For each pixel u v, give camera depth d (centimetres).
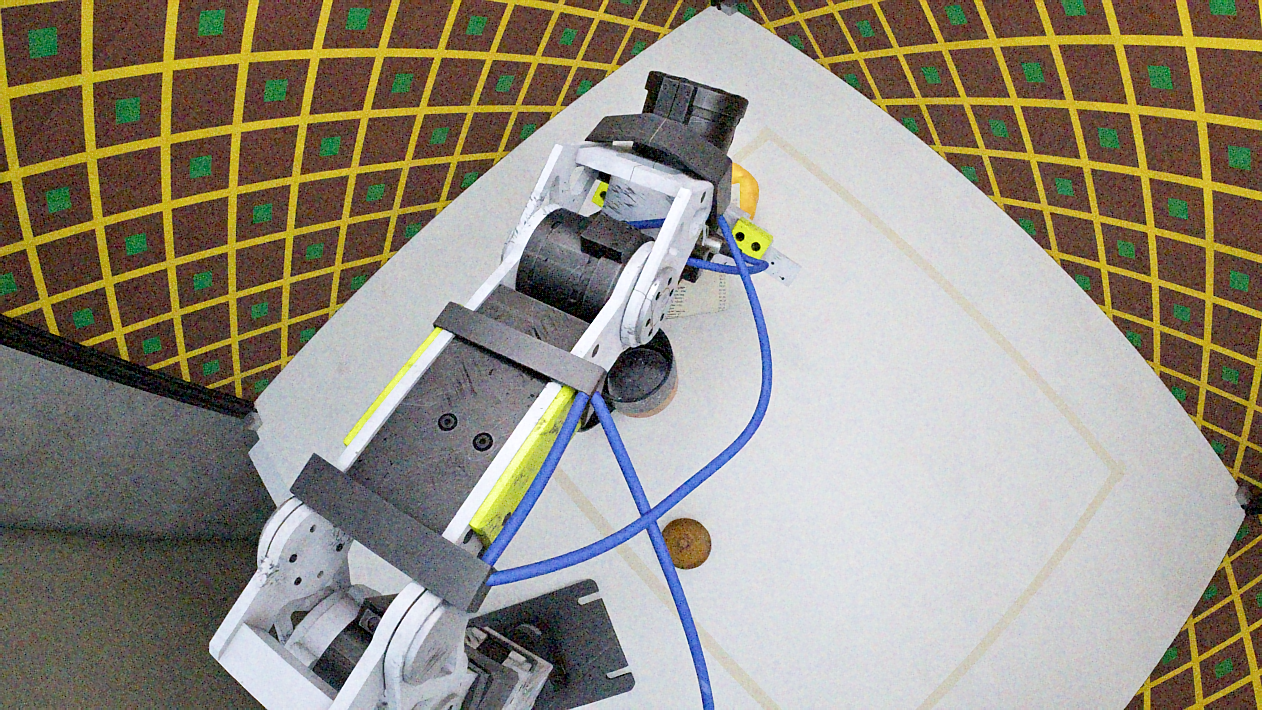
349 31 43.8
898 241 65.3
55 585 56.3
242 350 62.4
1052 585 54.2
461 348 25.0
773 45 74.0
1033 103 48.8
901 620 55.7
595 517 61.9
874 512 58.8
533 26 59.4
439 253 71.6
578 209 33.0
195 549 94.7
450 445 22.5
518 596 60.7
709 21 76.2
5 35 19.7
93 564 66.7
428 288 70.6
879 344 62.8
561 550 61.4
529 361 24.3
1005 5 42.4
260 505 108.5
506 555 61.9
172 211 42.4
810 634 56.6
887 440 60.3
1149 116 37.6
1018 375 60.1
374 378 68.6
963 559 56.4
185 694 67.1
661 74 30.3
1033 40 42.9
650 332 29.5
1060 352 60.0
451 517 21.0
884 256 65.1
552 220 28.2
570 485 63.0
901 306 63.5
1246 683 34.4
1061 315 61.0
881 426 60.7
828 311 64.3
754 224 44.0
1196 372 50.9
